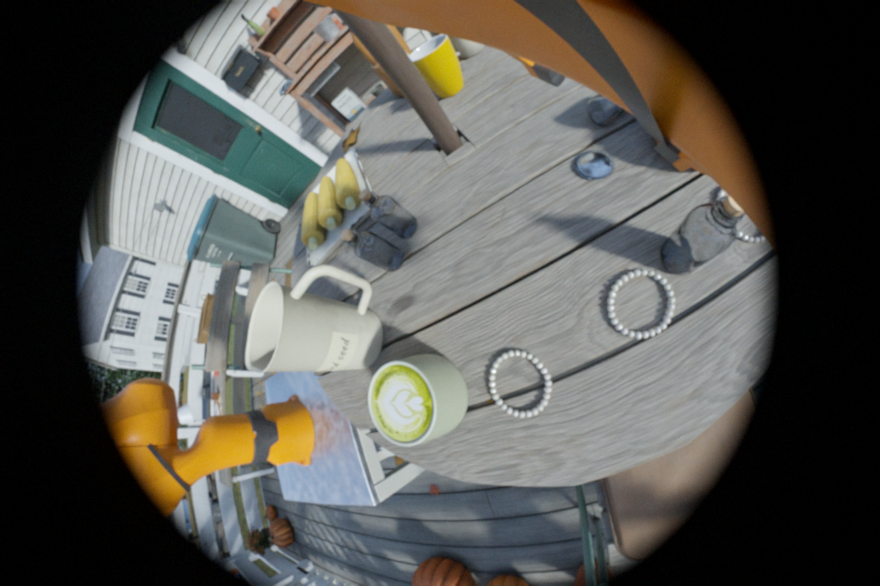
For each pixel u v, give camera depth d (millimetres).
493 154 297
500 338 229
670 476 202
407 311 303
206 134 1570
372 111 574
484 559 626
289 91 1247
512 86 314
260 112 1625
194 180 1848
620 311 173
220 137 1669
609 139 210
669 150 50
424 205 340
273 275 2419
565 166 235
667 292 149
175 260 2569
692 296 138
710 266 132
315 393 474
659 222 166
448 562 633
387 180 414
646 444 129
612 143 207
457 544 704
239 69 1183
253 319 240
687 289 142
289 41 1206
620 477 247
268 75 1390
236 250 2133
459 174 320
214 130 1582
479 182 297
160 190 1705
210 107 1392
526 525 614
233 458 295
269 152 2022
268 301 249
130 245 1959
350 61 1553
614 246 188
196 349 1772
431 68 324
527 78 301
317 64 1175
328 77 1333
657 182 172
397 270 333
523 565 547
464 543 693
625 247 182
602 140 214
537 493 644
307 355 214
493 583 514
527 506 643
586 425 162
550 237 227
